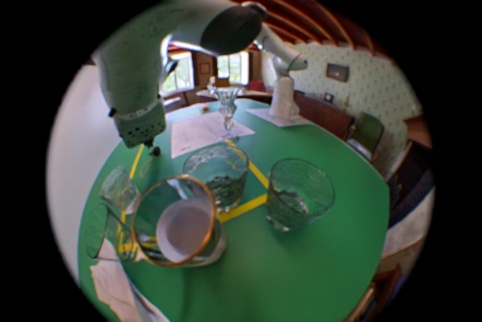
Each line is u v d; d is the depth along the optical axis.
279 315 0.063
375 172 0.260
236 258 0.131
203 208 0.119
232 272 0.116
